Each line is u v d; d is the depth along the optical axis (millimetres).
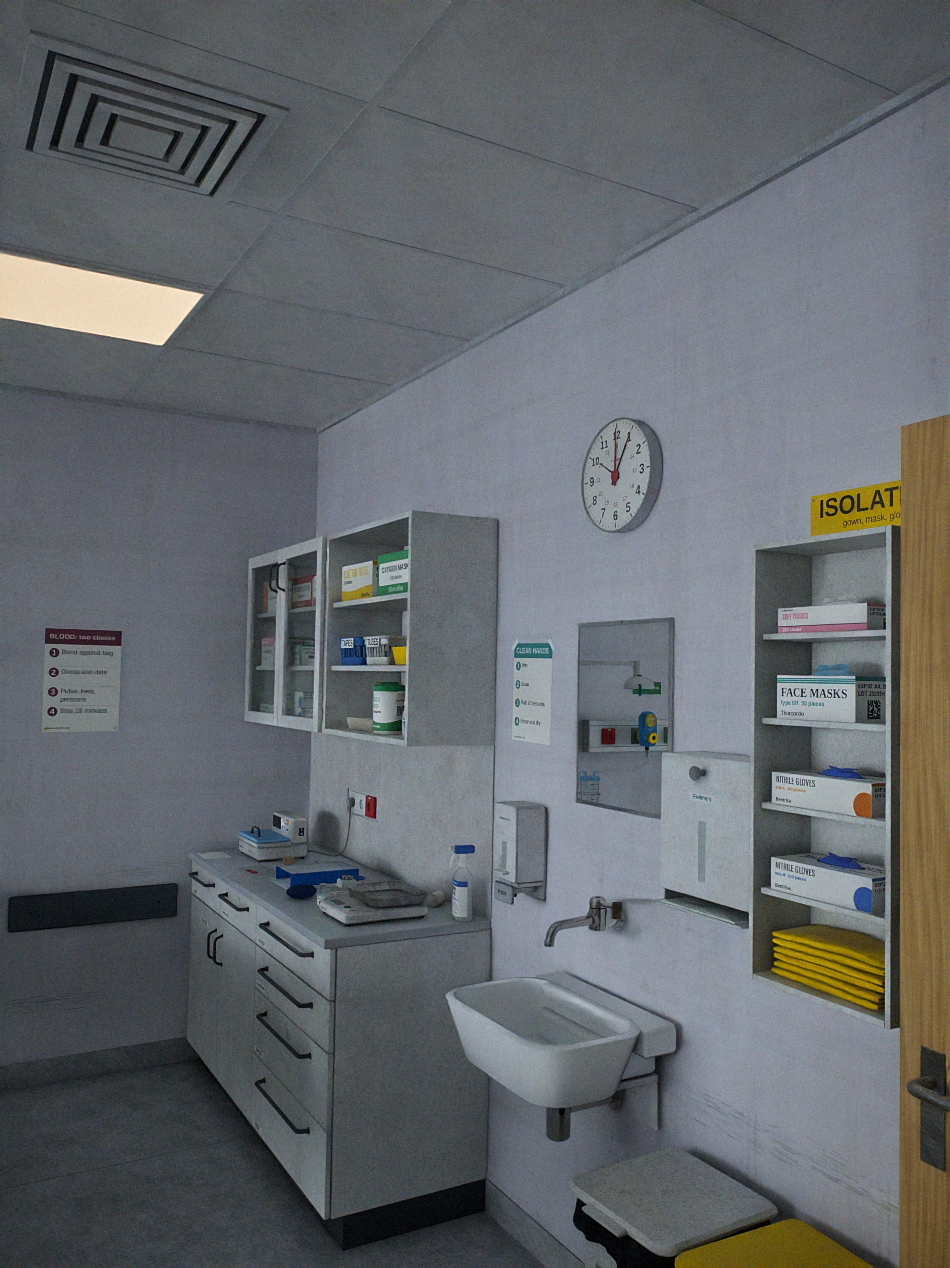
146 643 4279
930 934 1602
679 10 1707
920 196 1907
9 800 4003
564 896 2838
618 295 2718
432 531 3106
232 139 2120
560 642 2900
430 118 2052
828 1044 2024
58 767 4096
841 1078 1993
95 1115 3763
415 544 3076
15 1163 3387
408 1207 3012
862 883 1795
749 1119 2201
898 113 1957
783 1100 2120
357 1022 2944
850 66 1853
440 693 3106
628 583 2636
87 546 4172
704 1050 2330
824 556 2062
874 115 1984
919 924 1621
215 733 4414
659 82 1914
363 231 2581
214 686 4417
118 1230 2993
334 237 2619
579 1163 2733
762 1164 2164
